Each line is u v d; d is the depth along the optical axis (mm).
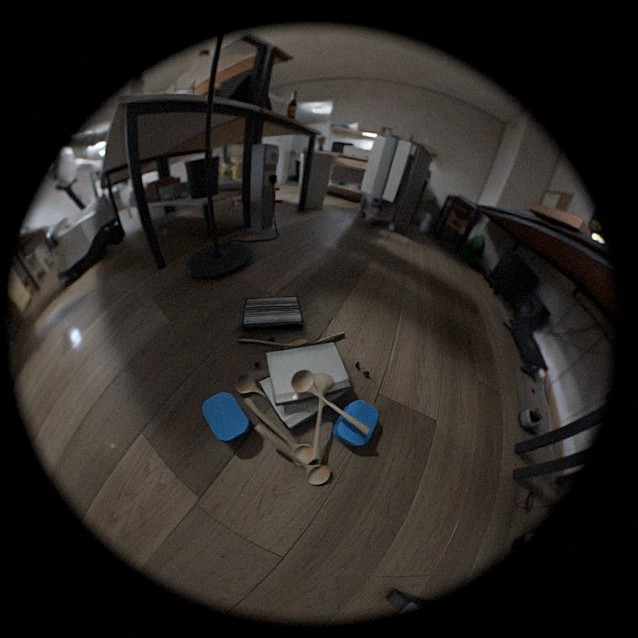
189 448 214
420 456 256
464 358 460
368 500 197
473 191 1327
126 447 156
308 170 986
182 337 367
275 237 806
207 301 459
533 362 408
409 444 276
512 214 502
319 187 1209
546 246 378
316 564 94
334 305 522
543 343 548
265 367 361
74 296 334
